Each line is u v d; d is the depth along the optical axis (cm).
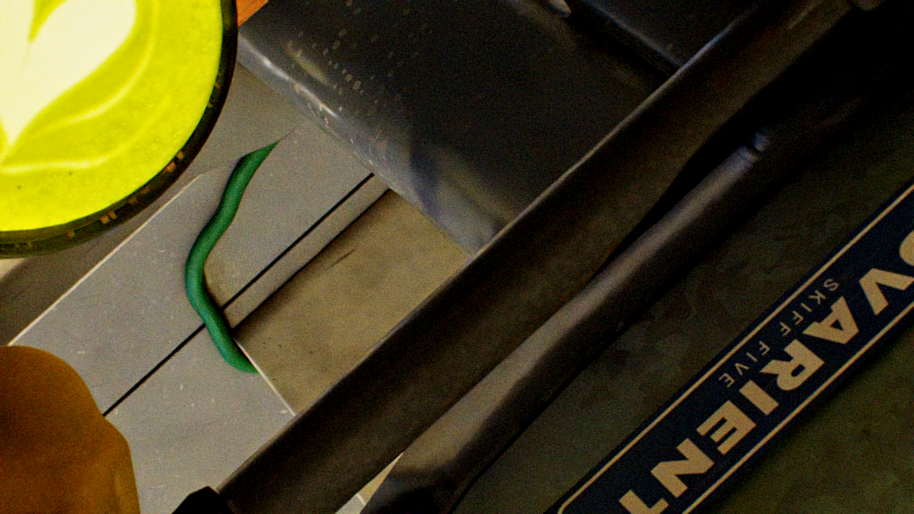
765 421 59.2
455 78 95.7
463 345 63.5
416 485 67.2
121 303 165.2
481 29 97.2
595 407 63.6
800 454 58.4
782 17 64.2
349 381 63.8
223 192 164.9
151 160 43.4
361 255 168.0
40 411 24.4
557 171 87.1
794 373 59.7
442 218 92.8
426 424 64.1
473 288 63.8
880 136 64.7
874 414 58.0
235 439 175.7
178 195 151.0
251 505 63.1
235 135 116.1
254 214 167.0
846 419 58.3
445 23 99.0
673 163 63.9
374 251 167.4
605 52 91.5
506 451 64.8
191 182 150.9
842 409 58.5
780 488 58.1
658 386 62.6
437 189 92.8
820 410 58.8
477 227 89.6
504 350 64.2
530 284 63.6
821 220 63.4
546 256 63.6
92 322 164.8
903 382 58.2
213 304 168.2
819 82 68.3
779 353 60.5
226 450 175.8
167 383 170.3
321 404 63.9
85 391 25.0
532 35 94.8
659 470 60.1
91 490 23.7
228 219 164.5
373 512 68.3
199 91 43.2
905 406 57.8
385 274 165.0
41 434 24.4
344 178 169.3
